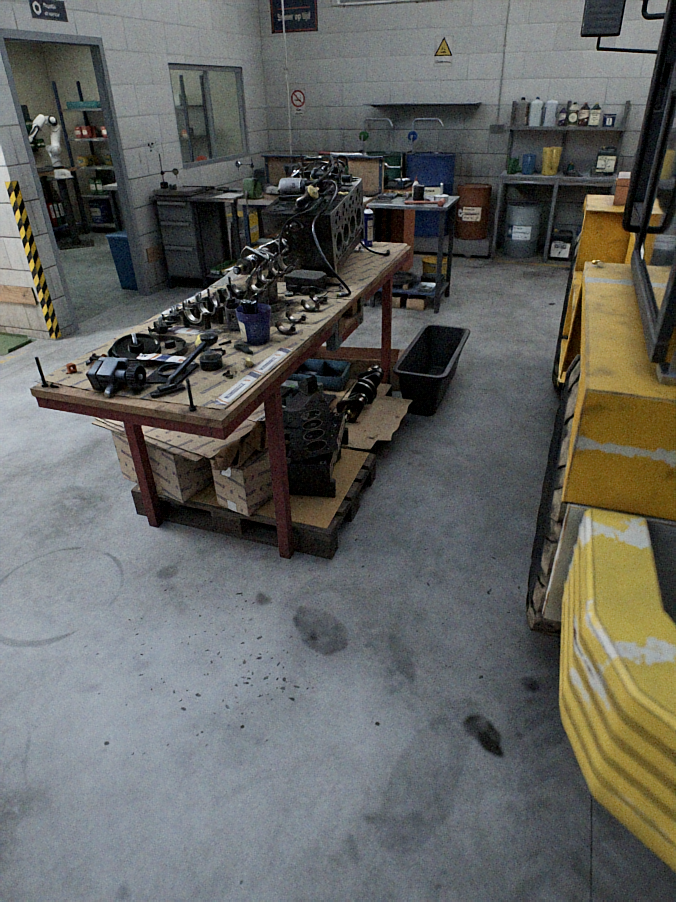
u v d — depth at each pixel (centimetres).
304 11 661.2
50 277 459.7
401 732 179.6
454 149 683.8
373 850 151.3
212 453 239.9
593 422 122.0
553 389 381.8
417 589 231.4
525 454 314.8
